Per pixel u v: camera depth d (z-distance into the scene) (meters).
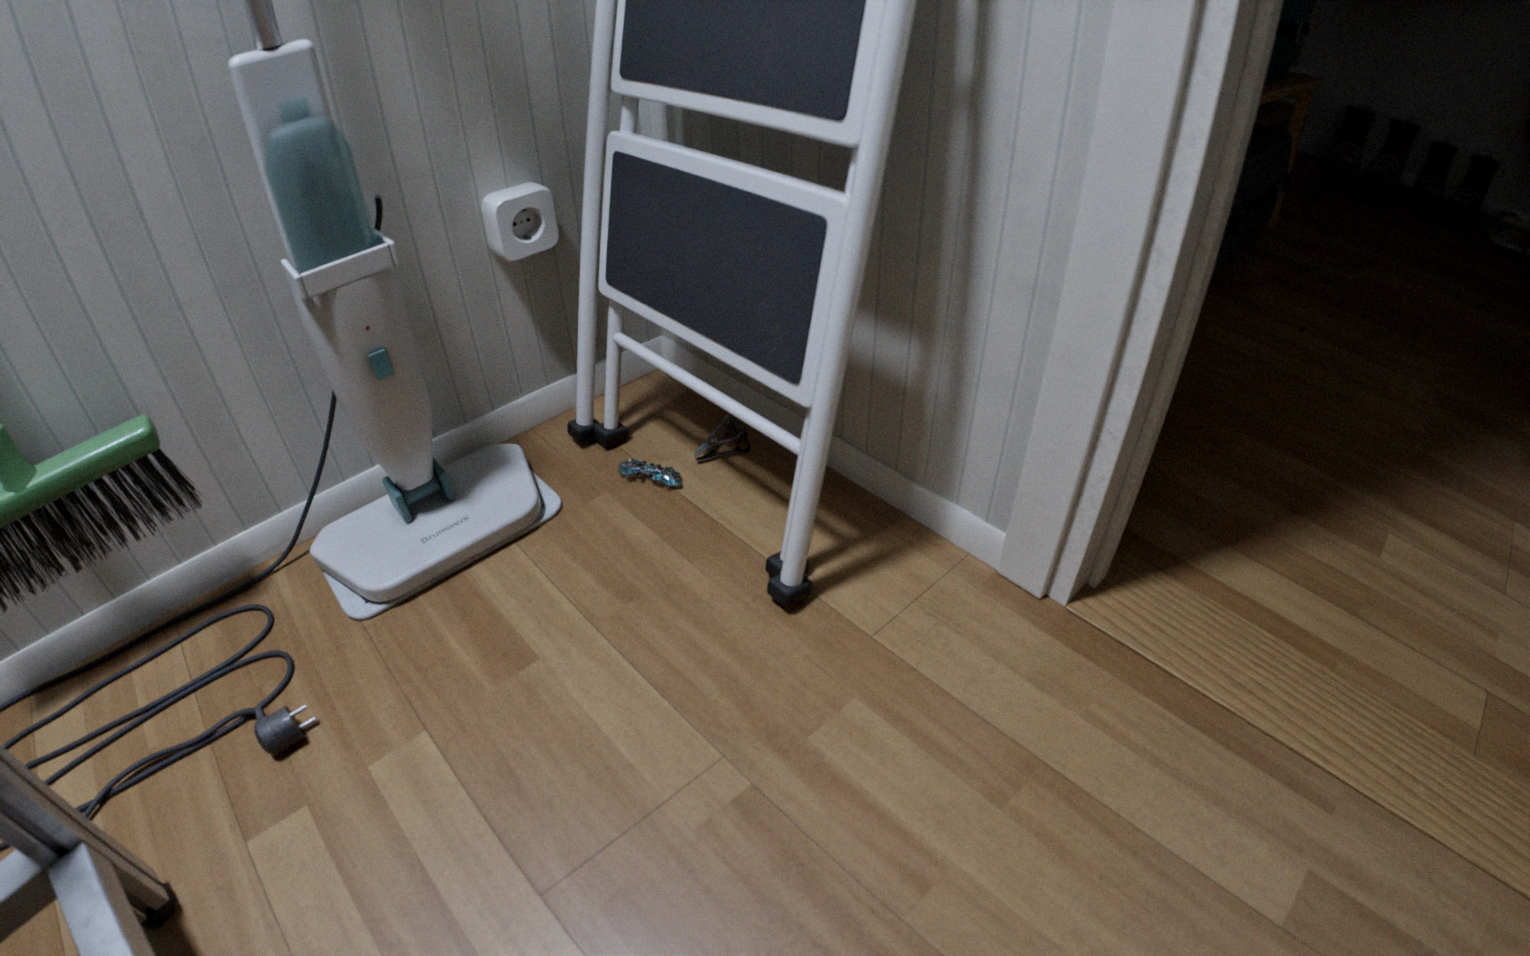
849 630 0.769
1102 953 0.507
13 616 0.629
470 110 0.783
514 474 0.913
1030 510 0.750
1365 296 1.446
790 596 0.768
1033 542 0.766
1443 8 1.888
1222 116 0.476
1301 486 0.940
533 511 0.873
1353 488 0.935
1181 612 0.770
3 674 0.631
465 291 0.889
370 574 0.776
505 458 0.938
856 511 0.912
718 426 1.007
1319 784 0.603
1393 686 0.679
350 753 0.642
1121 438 0.645
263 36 0.542
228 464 0.761
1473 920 0.480
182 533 0.750
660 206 0.772
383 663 0.727
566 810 0.610
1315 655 0.719
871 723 0.682
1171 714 0.676
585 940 0.523
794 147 0.773
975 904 0.545
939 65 0.604
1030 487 0.736
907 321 0.774
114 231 0.576
